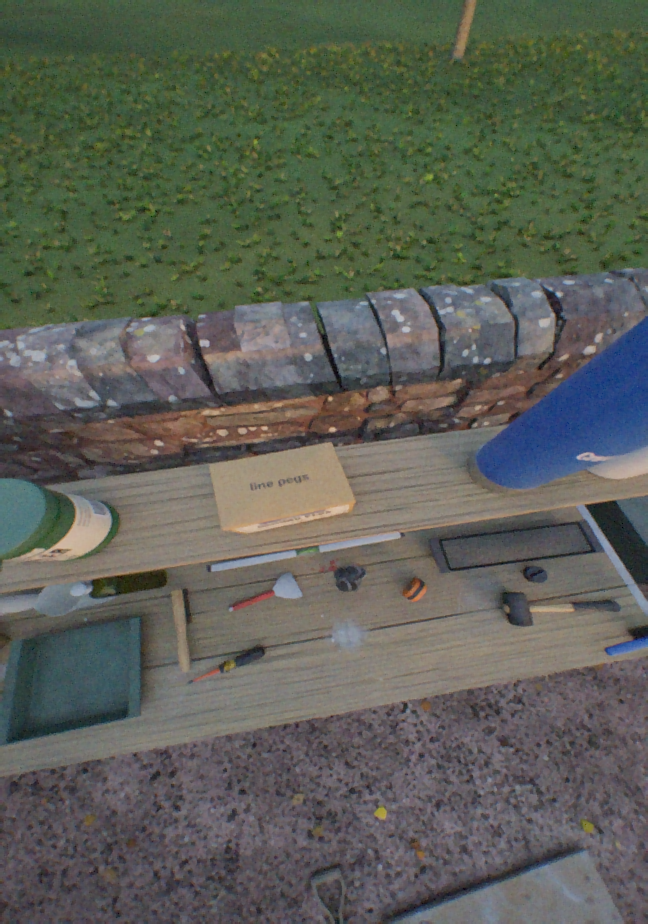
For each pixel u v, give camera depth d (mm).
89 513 291
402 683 745
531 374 919
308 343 709
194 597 836
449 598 832
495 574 860
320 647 781
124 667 759
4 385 678
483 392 991
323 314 739
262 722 712
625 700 1399
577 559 878
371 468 357
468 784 1272
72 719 712
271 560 822
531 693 1409
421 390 894
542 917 1086
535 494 341
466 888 1143
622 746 1326
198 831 1213
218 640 789
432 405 998
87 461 1052
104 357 675
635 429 177
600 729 1352
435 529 920
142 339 708
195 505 337
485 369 833
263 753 1320
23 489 251
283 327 706
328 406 925
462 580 853
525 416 248
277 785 1274
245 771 1294
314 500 272
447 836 1204
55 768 1301
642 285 780
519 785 1269
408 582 851
